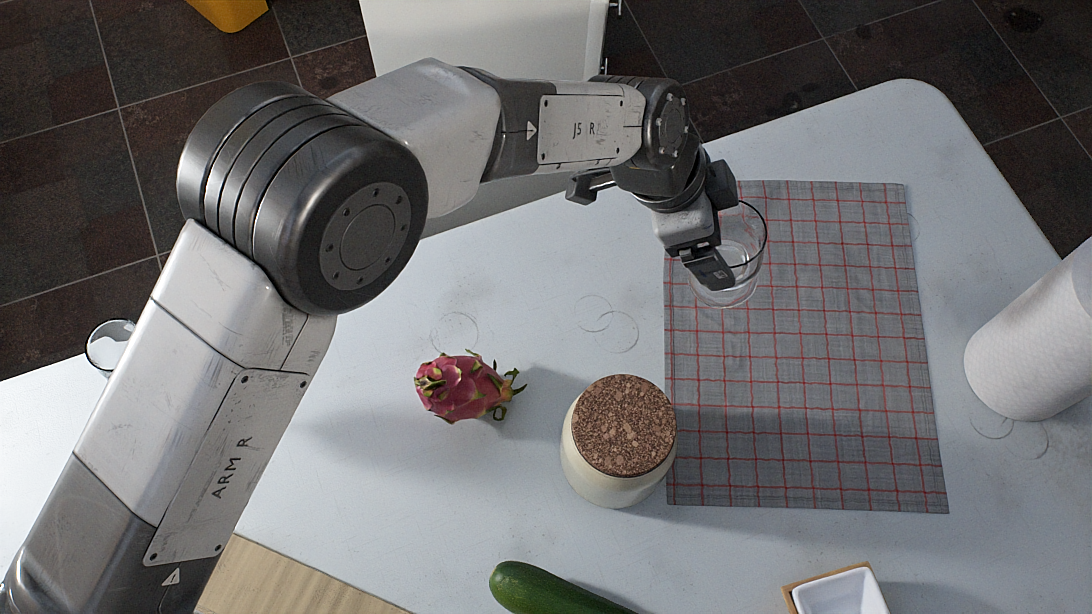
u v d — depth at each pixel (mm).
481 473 1011
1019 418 1040
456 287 1102
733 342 1079
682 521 994
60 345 1847
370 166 444
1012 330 966
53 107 2077
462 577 966
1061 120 2118
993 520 1001
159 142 2046
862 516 1000
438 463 1014
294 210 426
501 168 553
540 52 1364
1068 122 2116
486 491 1003
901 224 1146
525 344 1074
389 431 1028
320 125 450
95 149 2035
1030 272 1125
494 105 523
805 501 1004
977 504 1008
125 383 474
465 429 1031
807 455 1025
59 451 1012
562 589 920
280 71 2131
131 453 466
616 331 1083
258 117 454
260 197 437
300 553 972
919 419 1045
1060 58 2190
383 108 497
